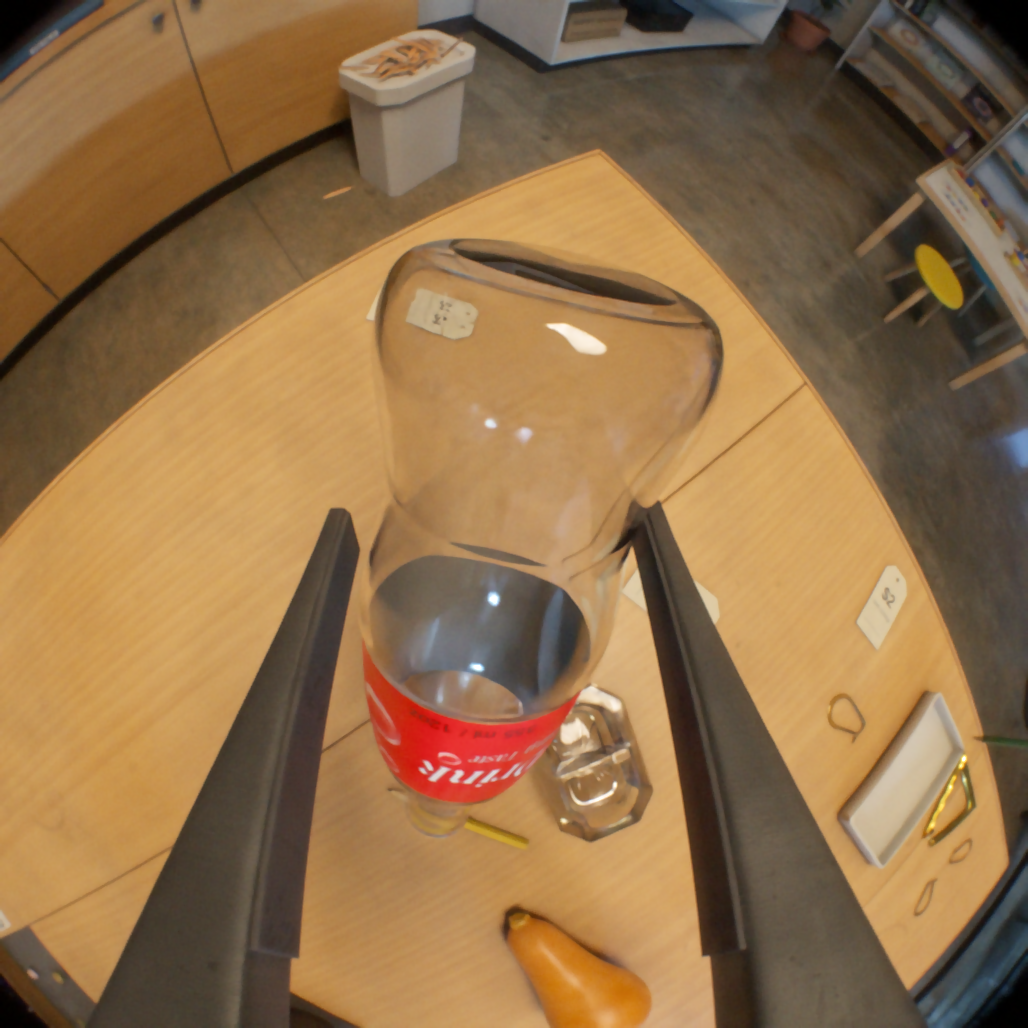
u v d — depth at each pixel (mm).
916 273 1607
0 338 951
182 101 829
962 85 1358
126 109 723
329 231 1313
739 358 354
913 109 1760
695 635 85
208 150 1040
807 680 321
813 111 1746
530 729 116
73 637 269
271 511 300
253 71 889
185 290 1239
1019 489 1508
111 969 215
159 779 262
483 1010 256
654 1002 267
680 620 88
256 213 1302
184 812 261
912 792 313
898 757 301
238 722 73
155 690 273
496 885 277
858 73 1846
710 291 362
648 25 1508
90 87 580
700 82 1648
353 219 1327
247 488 301
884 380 1459
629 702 306
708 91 1640
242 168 1189
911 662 334
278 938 53
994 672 1350
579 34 1447
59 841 236
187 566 288
